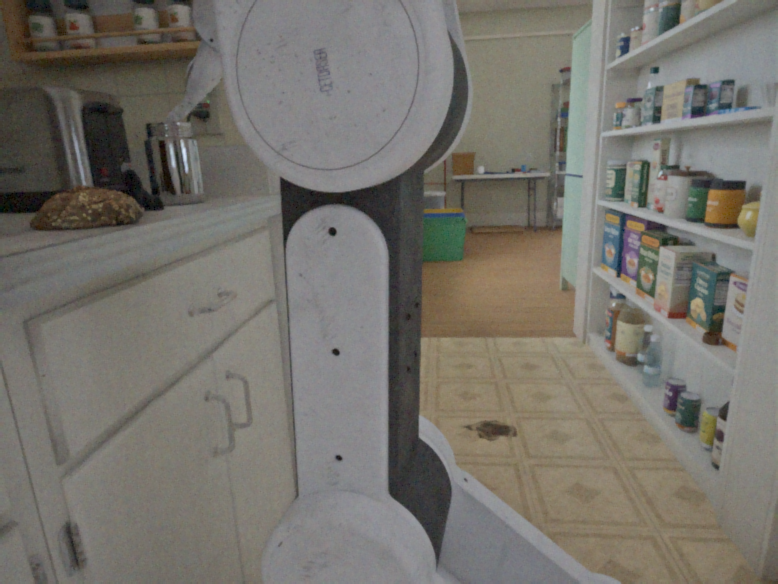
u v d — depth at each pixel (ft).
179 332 2.216
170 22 3.039
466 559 1.924
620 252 7.238
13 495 1.395
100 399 1.699
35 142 2.494
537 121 21.507
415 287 1.515
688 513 4.485
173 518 2.151
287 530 1.399
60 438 1.534
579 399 6.633
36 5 3.097
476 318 10.094
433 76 0.999
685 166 5.389
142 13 3.032
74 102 2.517
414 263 1.474
